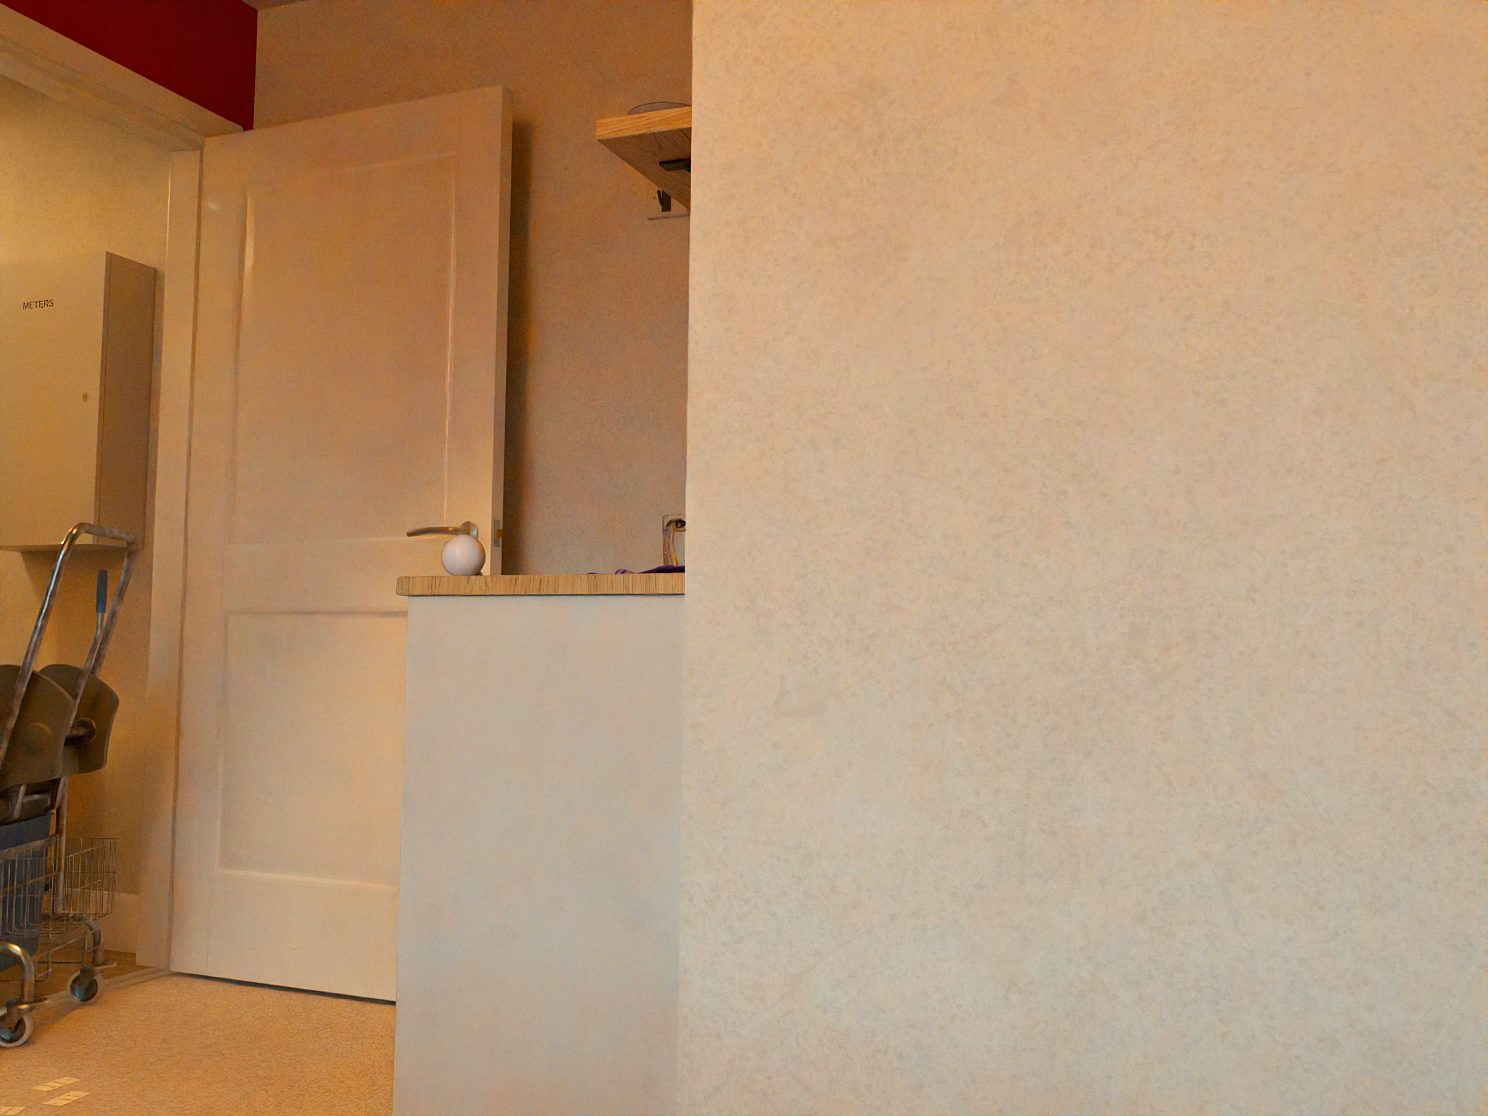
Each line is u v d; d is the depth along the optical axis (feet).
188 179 11.215
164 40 10.597
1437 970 3.194
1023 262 3.670
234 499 10.597
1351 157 3.390
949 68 3.784
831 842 3.748
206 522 10.659
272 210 10.630
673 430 9.883
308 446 10.322
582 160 10.321
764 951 3.795
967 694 3.641
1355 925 3.264
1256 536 3.407
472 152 9.907
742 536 3.908
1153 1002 3.416
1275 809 3.346
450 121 10.006
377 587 9.967
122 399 11.406
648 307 10.028
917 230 3.784
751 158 3.983
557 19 10.491
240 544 10.519
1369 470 3.324
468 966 4.996
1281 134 3.454
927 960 3.629
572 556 10.109
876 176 3.839
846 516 3.799
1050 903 3.524
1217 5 3.534
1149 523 3.503
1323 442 3.366
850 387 3.822
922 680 3.688
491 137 9.850
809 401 3.864
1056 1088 3.486
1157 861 3.437
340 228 10.350
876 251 3.823
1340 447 3.352
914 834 3.666
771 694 3.842
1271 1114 3.301
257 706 10.338
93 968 9.526
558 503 10.184
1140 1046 3.420
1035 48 3.700
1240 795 3.377
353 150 10.345
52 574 8.775
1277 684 3.365
